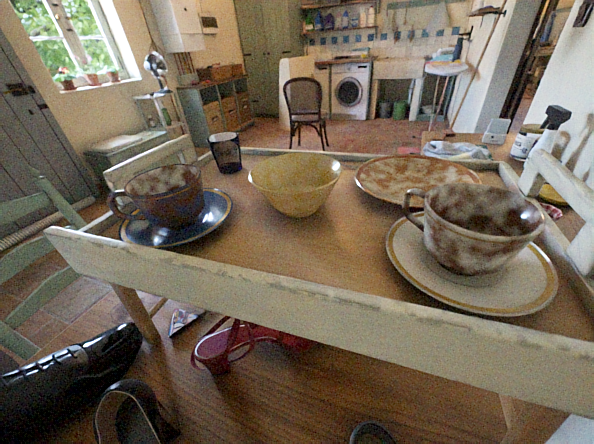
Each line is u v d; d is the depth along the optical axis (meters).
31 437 0.339
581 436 0.614
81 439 0.353
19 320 0.725
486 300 0.200
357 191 0.380
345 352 0.427
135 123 2.899
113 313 0.522
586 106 0.801
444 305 0.213
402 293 0.226
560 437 0.677
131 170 0.364
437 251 0.221
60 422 0.361
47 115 2.165
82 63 2.499
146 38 2.859
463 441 0.325
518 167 0.912
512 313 0.186
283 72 3.644
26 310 0.738
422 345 0.183
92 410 0.381
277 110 4.765
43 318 1.429
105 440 0.275
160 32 2.978
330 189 0.302
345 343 0.215
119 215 0.305
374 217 0.323
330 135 3.786
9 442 0.322
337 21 4.023
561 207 0.701
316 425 0.349
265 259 0.273
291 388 0.388
